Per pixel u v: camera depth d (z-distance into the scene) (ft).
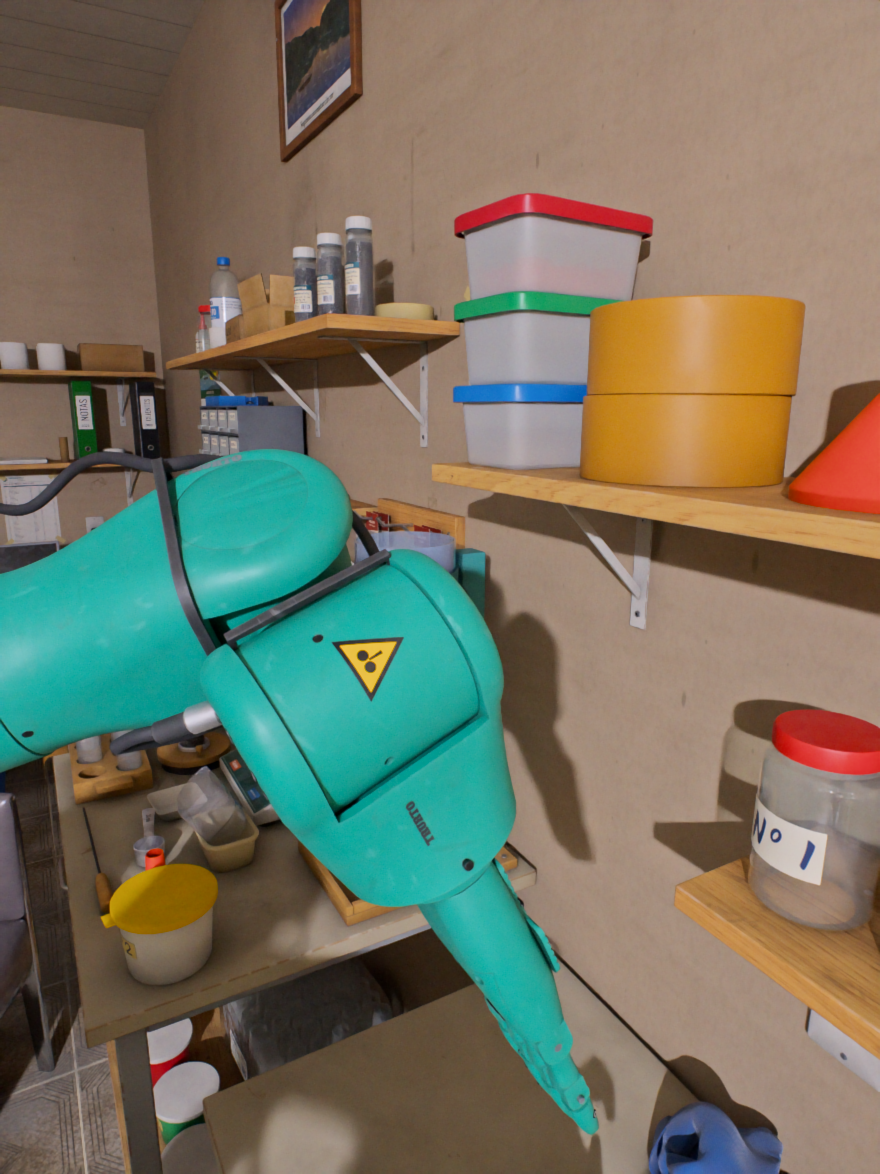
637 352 1.873
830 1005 1.573
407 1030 3.136
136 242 10.674
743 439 1.854
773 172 2.186
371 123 4.382
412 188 4.047
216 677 0.827
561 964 3.514
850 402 2.063
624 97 2.655
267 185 6.116
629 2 2.585
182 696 0.993
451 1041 3.081
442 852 0.919
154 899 2.942
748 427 1.850
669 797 2.852
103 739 4.771
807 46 2.053
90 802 4.246
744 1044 2.658
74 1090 5.593
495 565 3.743
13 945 5.214
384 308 3.714
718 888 1.928
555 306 2.283
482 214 2.314
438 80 3.702
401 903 0.926
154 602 0.895
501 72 3.255
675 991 2.941
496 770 0.957
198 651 0.938
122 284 10.699
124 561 0.925
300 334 3.767
